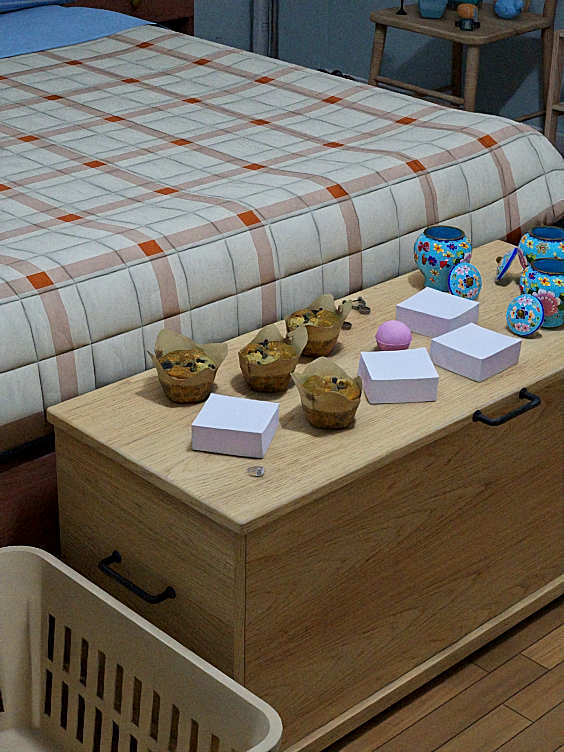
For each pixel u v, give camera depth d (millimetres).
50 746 1992
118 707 2005
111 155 2481
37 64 3023
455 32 3953
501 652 2212
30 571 1952
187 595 1816
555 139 4061
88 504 1926
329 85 2864
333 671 1947
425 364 1967
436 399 1955
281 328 2152
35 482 2000
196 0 4535
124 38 3210
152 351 2071
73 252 2021
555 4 4139
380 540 1921
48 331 1936
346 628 1934
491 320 2195
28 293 1926
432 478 1959
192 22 4055
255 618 1786
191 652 1755
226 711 1708
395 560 1962
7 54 3080
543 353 2094
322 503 1803
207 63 3027
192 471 1768
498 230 2544
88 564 1973
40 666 1988
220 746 1730
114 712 1880
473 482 2035
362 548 1898
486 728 2053
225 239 2143
